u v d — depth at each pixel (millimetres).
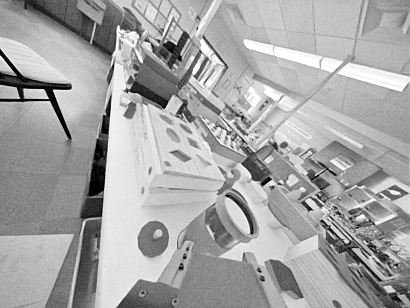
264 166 894
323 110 3760
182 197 324
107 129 1302
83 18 2882
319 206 2222
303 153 6148
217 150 652
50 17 2723
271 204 613
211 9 2267
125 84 698
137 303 59
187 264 106
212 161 422
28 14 2203
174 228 284
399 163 3416
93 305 574
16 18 1875
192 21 3665
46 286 179
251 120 7911
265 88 6280
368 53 1809
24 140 860
